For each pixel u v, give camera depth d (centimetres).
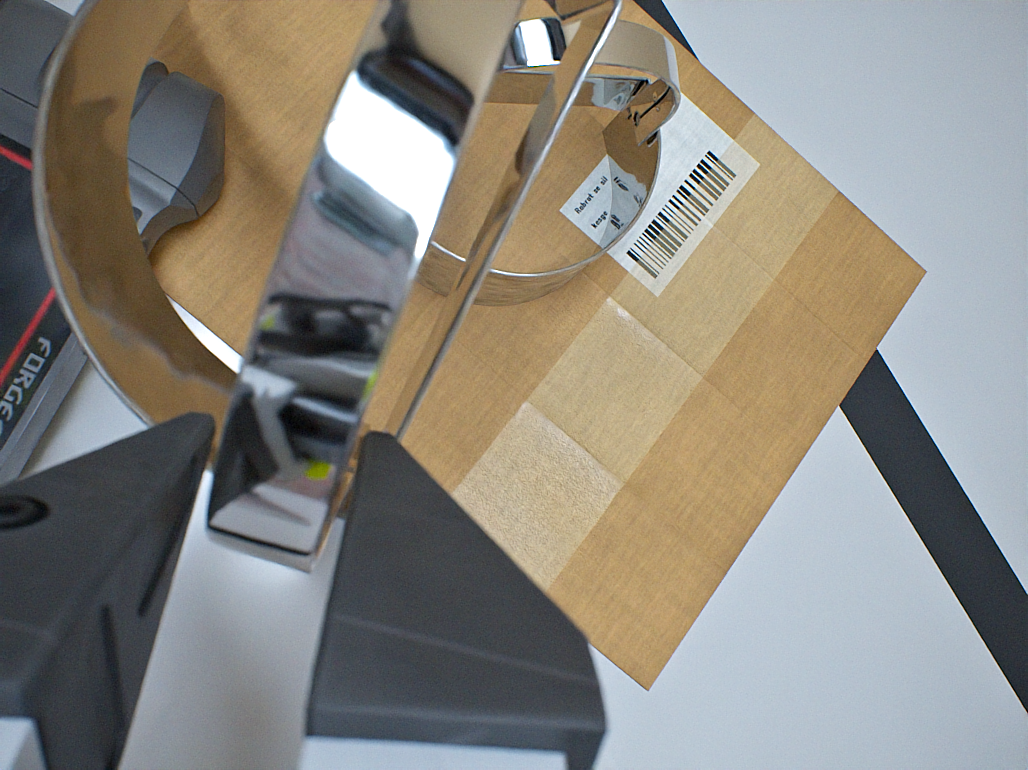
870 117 36.6
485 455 30.0
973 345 36.1
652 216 33.0
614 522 30.7
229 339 28.5
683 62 34.4
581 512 30.5
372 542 9.5
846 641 32.6
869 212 35.8
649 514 31.1
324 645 7.6
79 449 27.2
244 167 29.5
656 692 30.5
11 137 24.4
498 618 8.4
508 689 7.4
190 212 26.1
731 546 31.7
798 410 33.2
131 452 10.8
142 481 10.1
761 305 33.5
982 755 33.3
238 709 27.2
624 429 31.4
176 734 26.6
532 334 31.1
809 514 33.0
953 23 38.5
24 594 7.7
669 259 32.9
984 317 36.5
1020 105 38.7
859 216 35.3
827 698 32.1
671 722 30.5
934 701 33.1
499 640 8.1
